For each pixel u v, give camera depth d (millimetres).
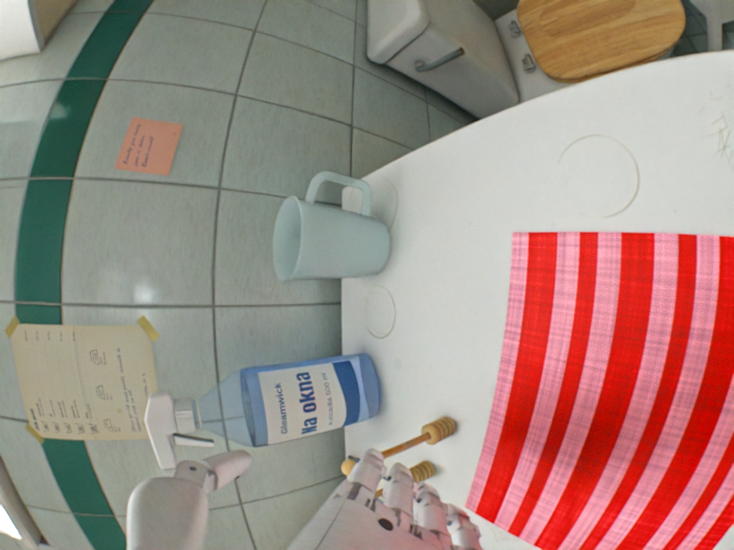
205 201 312
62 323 196
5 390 119
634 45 280
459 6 453
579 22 361
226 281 327
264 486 327
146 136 259
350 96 451
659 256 107
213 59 304
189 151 297
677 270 97
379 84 495
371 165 472
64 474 151
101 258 232
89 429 195
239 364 330
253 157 350
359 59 468
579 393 142
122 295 247
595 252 140
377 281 321
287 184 381
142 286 263
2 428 98
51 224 187
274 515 327
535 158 173
